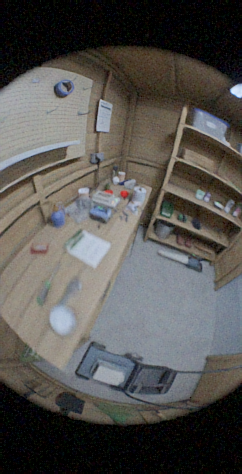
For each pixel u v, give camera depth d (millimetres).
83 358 673
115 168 1120
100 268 511
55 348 239
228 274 1183
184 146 1053
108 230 687
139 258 1624
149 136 1123
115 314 1078
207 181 1216
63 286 424
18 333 220
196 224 1408
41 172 489
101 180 1202
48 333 274
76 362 619
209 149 929
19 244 503
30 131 252
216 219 1488
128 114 944
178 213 1615
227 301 1178
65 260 509
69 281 444
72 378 449
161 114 856
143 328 990
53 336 272
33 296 361
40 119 249
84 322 341
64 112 327
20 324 252
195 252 1639
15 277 384
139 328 988
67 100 275
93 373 474
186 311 1132
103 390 393
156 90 604
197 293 1305
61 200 754
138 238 1883
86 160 815
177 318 1073
